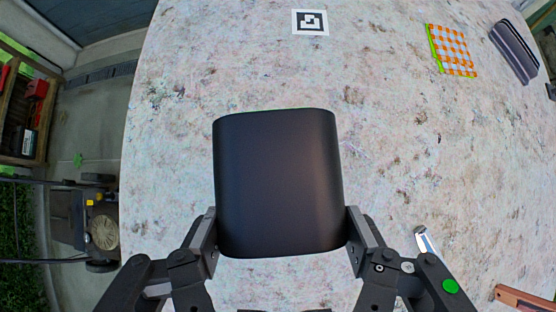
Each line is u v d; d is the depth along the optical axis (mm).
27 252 793
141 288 66
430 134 359
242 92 359
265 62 367
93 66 1120
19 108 871
